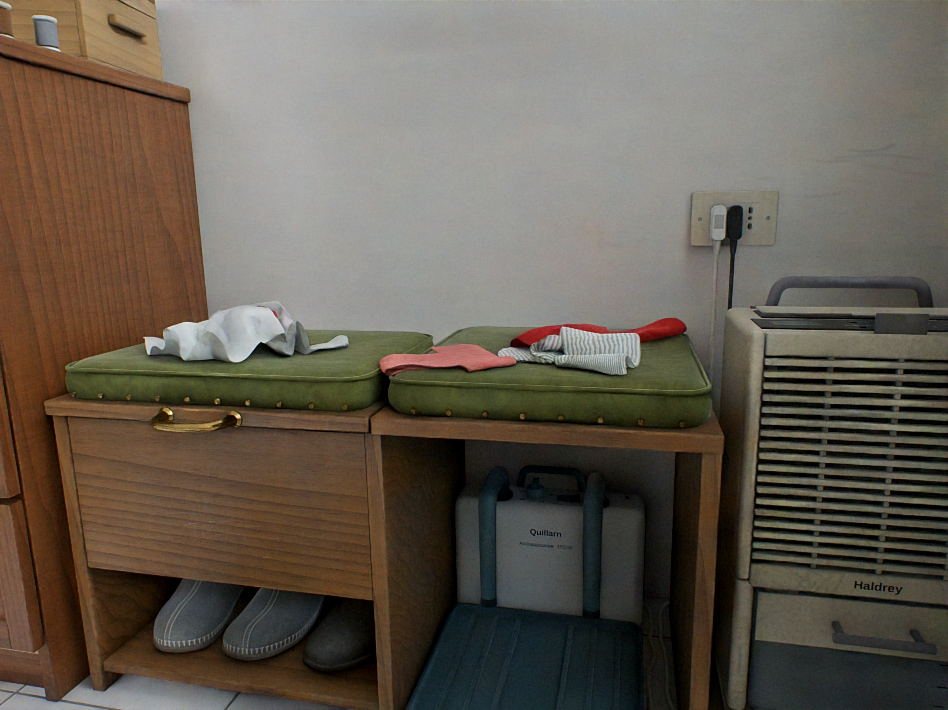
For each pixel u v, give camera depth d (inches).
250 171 44.91
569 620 40.33
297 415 29.71
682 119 38.32
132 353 35.21
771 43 36.58
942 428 27.72
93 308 37.10
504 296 42.65
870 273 37.67
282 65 43.00
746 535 30.42
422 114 41.59
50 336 34.39
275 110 43.69
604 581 39.46
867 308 33.10
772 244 38.24
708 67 37.50
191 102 44.91
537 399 27.44
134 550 33.85
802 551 30.00
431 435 28.43
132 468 32.89
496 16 39.51
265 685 33.82
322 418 29.45
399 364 29.98
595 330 34.17
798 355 28.45
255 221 45.53
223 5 43.12
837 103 36.43
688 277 39.91
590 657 37.09
